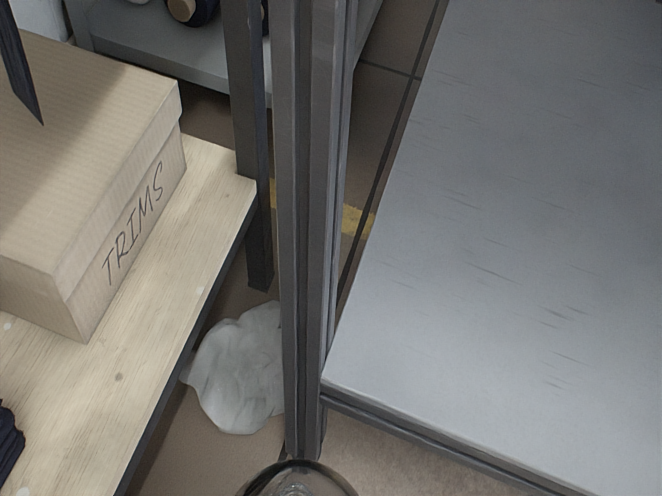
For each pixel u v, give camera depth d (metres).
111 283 0.663
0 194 0.590
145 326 0.661
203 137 1.116
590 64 0.911
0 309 0.660
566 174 0.792
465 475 0.822
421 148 0.802
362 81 1.218
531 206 0.761
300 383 0.676
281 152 0.425
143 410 0.613
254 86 0.676
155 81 0.683
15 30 0.279
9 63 0.307
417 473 0.820
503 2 0.979
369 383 0.626
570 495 0.602
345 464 0.821
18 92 0.323
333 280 0.556
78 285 0.601
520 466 0.600
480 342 0.658
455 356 0.647
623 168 0.803
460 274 0.702
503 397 0.626
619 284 0.707
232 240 0.744
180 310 0.674
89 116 0.649
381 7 1.347
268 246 0.894
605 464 0.596
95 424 0.603
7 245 0.560
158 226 0.731
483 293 0.690
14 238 0.564
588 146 0.821
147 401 0.618
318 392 0.653
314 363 0.612
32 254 0.556
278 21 0.353
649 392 0.638
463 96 0.859
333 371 0.631
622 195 0.779
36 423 0.600
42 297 0.598
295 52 0.367
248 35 0.628
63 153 0.620
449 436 0.611
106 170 0.612
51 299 0.594
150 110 0.659
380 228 0.730
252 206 0.786
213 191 0.763
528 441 0.604
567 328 0.673
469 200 0.760
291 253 0.501
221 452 0.820
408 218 0.740
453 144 0.809
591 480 0.587
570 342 0.664
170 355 0.645
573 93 0.875
